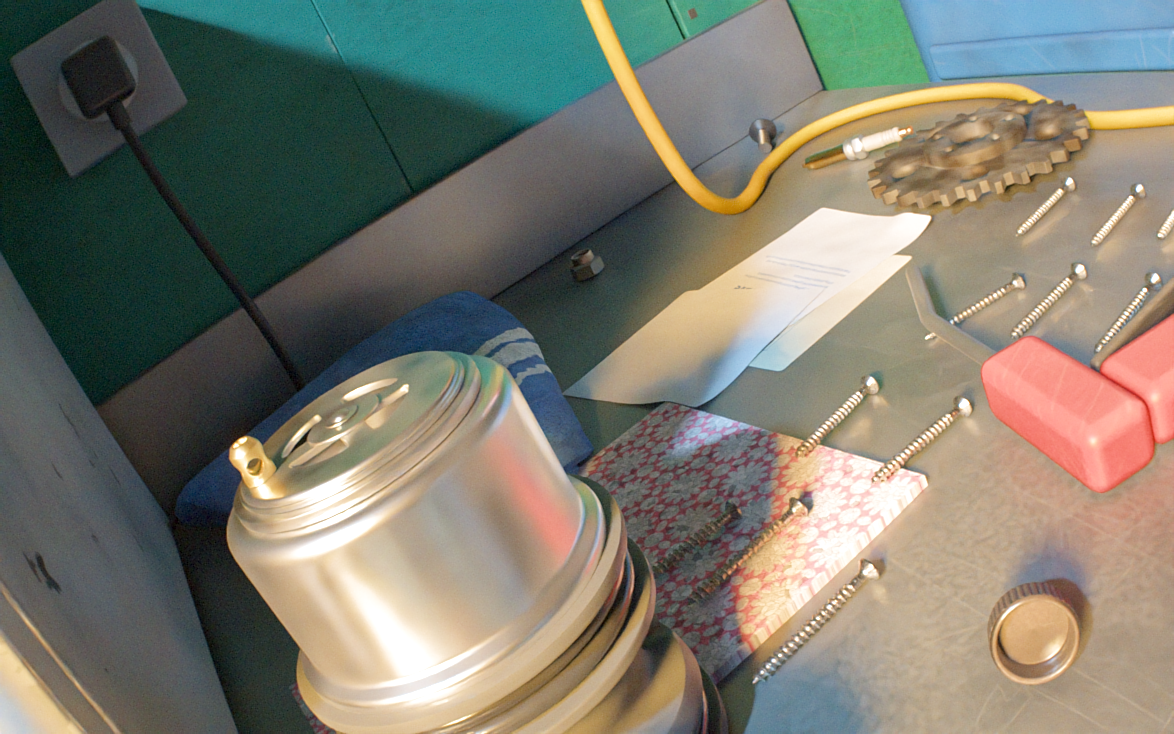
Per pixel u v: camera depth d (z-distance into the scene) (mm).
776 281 505
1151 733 195
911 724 235
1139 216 393
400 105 659
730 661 283
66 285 573
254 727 366
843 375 399
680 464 389
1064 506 274
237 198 618
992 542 277
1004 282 401
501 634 207
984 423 327
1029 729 215
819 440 355
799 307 465
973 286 411
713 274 556
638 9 729
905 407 359
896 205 524
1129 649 218
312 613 202
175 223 601
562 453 414
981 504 293
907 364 383
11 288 471
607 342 540
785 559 310
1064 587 248
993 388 309
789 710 260
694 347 482
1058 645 226
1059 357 295
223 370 620
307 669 229
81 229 572
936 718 233
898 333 407
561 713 211
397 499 193
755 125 724
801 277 496
